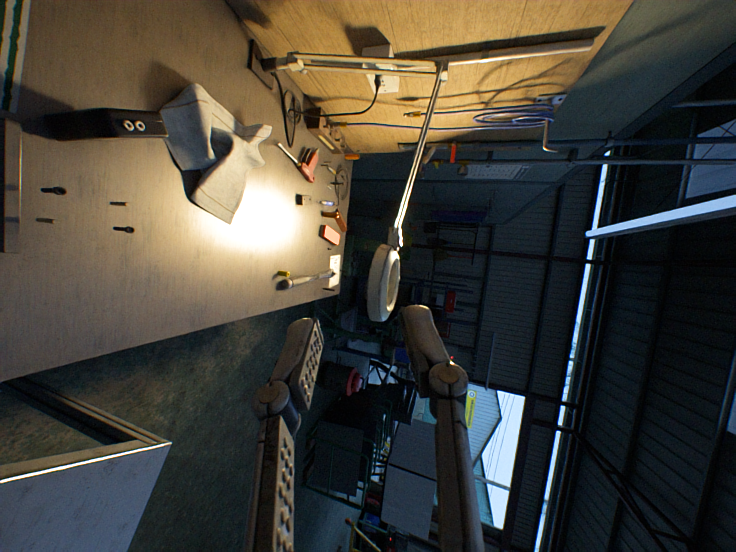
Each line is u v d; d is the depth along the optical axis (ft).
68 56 1.106
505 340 19.754
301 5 1.733
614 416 15.985
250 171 2.167
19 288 1.061
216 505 6.033
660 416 13.339
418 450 15.146
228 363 5.846
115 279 1.372
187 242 1.726
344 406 12.037
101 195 1.274
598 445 16.881
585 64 1.951
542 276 18.828
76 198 1.190
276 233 2.593
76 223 1.201
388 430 13.341
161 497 4.700
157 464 1.808
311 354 0.330
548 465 18.882
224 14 1.763
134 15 1.302
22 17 0.977
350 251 5.407
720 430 10.813
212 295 1.967
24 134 1.022
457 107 2.668
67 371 3.273
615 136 2.997
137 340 1.511
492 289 19.895
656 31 1.715
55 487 1.307
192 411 5.104
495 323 19.924
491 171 4.504
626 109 2.522
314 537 12.428
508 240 19.420
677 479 12.230
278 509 0.184
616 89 2.277
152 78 1.413
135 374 4.037
